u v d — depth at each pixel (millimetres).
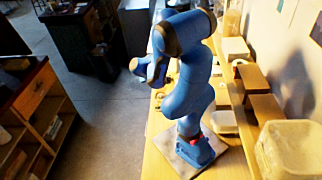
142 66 983
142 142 2160
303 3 608
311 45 578
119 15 2858
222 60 1046
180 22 579
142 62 974
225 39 1086
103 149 2137
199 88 692
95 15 3053
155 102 1345
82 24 2733
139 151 2082
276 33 785
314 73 569
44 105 2145
